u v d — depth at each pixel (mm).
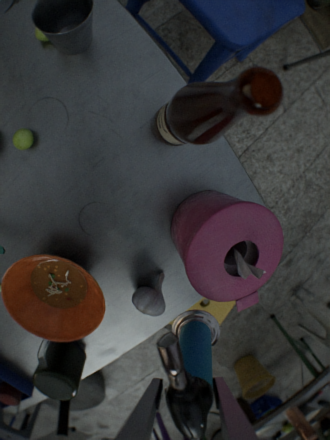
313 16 509
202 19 347
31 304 309
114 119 290
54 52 240
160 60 277
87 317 324
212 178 348
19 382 373
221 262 253
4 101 244
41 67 243
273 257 273
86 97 272
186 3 332
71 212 315
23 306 295
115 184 318
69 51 231
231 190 361
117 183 318
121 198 326
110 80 272
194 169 337
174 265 380
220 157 340
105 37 250
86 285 335
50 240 320
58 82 256
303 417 723
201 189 349
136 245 354
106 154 303
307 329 1307
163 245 364
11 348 362
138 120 298
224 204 258
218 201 275
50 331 307
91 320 318
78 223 323
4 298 263
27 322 291
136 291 345
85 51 250
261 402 1575
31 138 256
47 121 270
